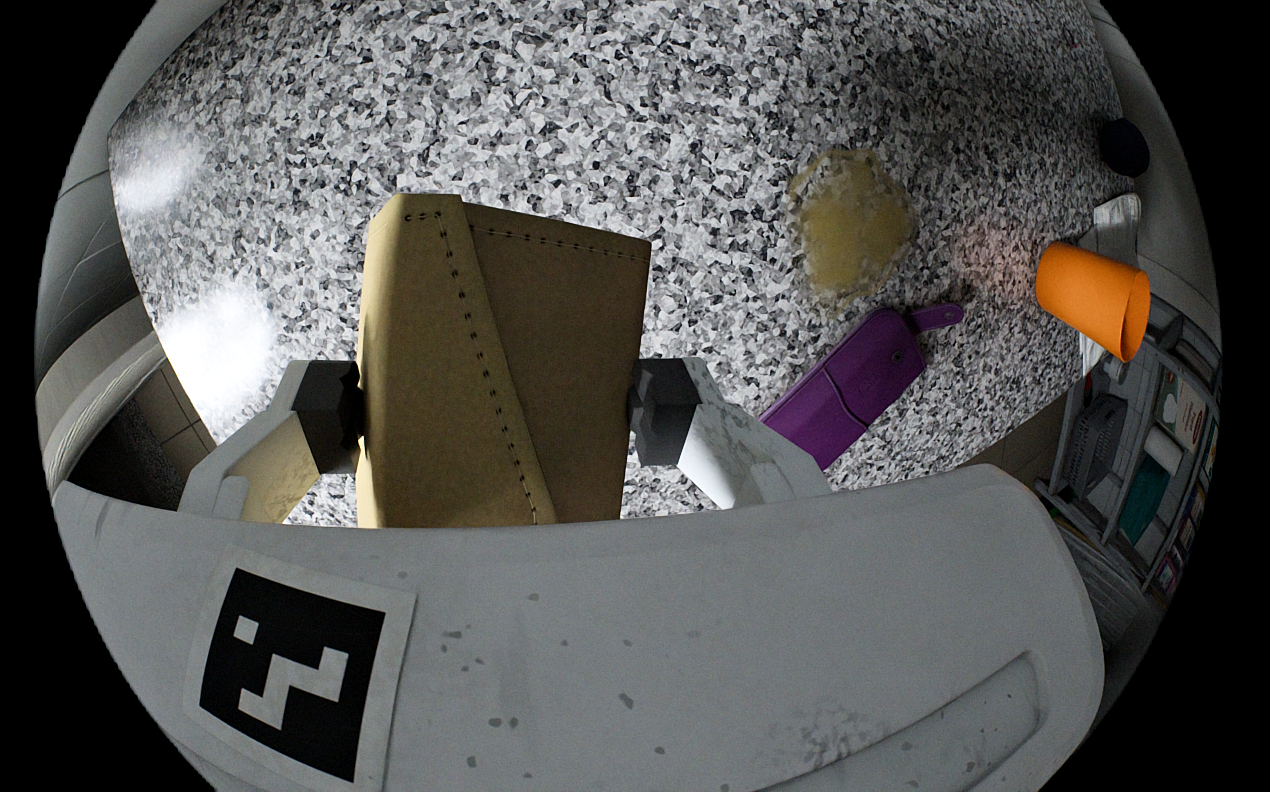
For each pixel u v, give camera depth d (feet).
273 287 0.738
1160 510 3.439
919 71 0.778
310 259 0.736
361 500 0.350
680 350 0.924
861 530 0.217
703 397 0.327
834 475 1.124
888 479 1.173
